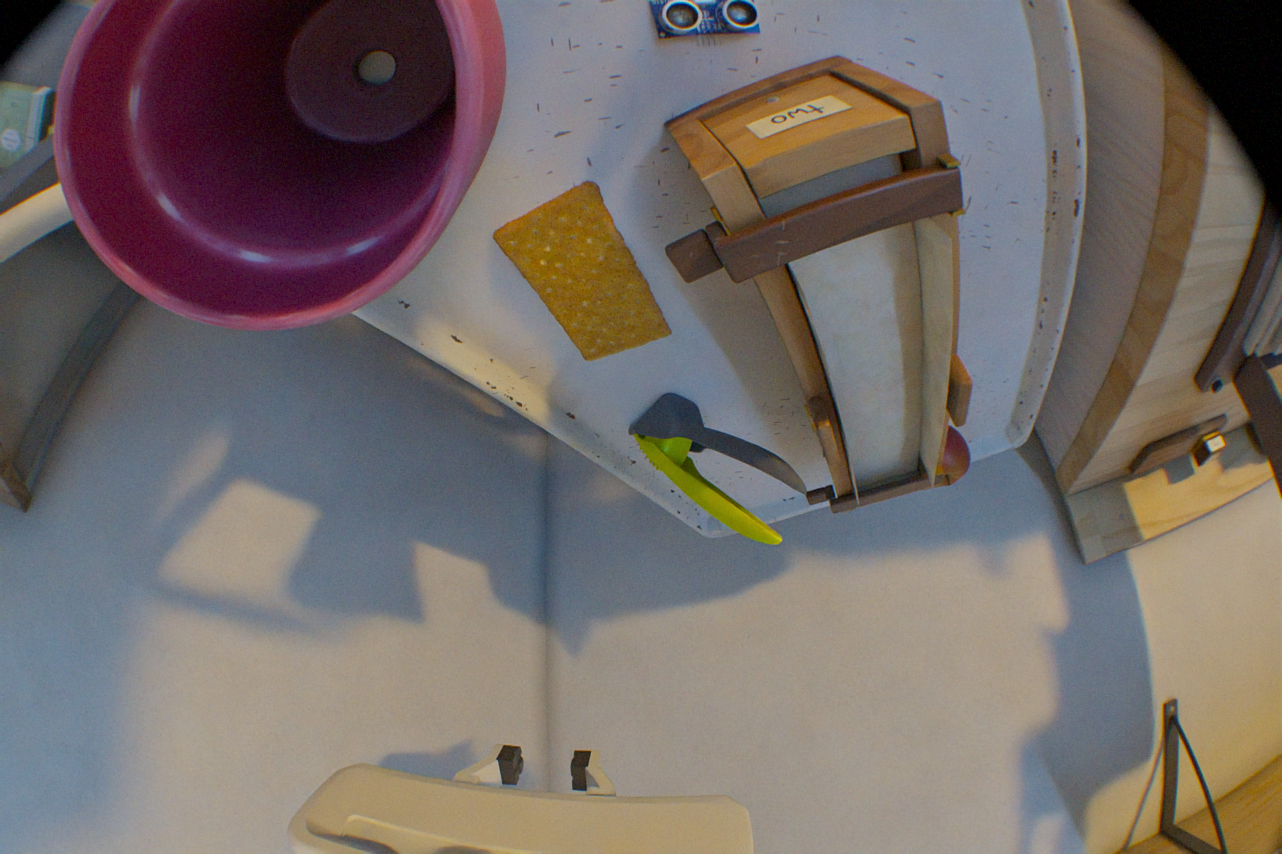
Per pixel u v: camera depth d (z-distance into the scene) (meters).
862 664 0.486
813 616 0.548
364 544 0.588
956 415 0.190
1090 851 0.184
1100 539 0.283
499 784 0.212
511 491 0.877
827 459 0.241
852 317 0.176
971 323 0.228
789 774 0.499
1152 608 0.220
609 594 0.781
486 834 0.147
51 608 0.208
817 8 0.068
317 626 0.498
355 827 0.144
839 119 0.085
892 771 0.415
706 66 0.110
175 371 0.374
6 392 0.150
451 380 0.810
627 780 0.646
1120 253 0.097
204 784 0.311
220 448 0.427
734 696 0.585
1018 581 0.373
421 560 0.664
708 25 0.088
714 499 0.284
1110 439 0.209
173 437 0.371
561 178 0.171
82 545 0.254
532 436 0.977
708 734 0.591
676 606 0.689
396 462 0.667
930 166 0.083
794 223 0.116
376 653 0.559
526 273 0.224
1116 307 0.131
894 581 0.487
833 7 0.065
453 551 0.722
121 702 0.260
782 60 0.099
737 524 0.267
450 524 0.730
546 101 0.129
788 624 0.567
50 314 0.192
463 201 0.178
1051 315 0.181
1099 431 0.218
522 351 0.290
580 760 0.210
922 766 0.392
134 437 0.323
